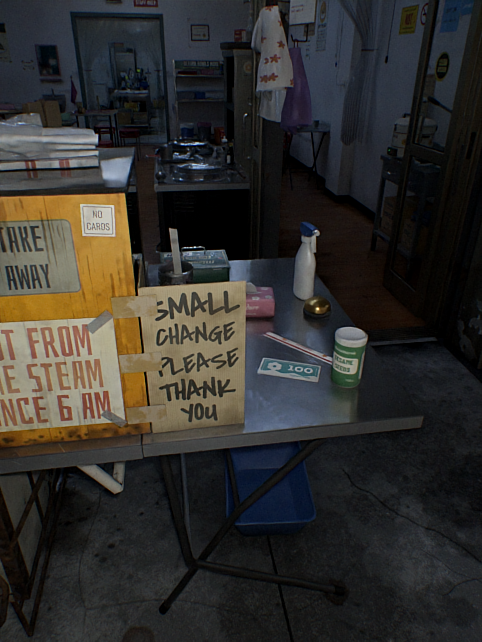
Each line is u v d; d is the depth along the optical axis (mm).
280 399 1049
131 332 836
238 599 1442
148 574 1510
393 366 2563
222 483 1839
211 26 8661
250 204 3008
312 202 5588
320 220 4947
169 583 1484
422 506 1751
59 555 1565
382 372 1145
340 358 1059
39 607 1416
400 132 3507
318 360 1189
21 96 8709
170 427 950
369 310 3145
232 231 3132
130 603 1428
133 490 1806
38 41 8357
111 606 1420
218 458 1955
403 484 1842
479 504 1761
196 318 845
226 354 892
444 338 2750
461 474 1890
